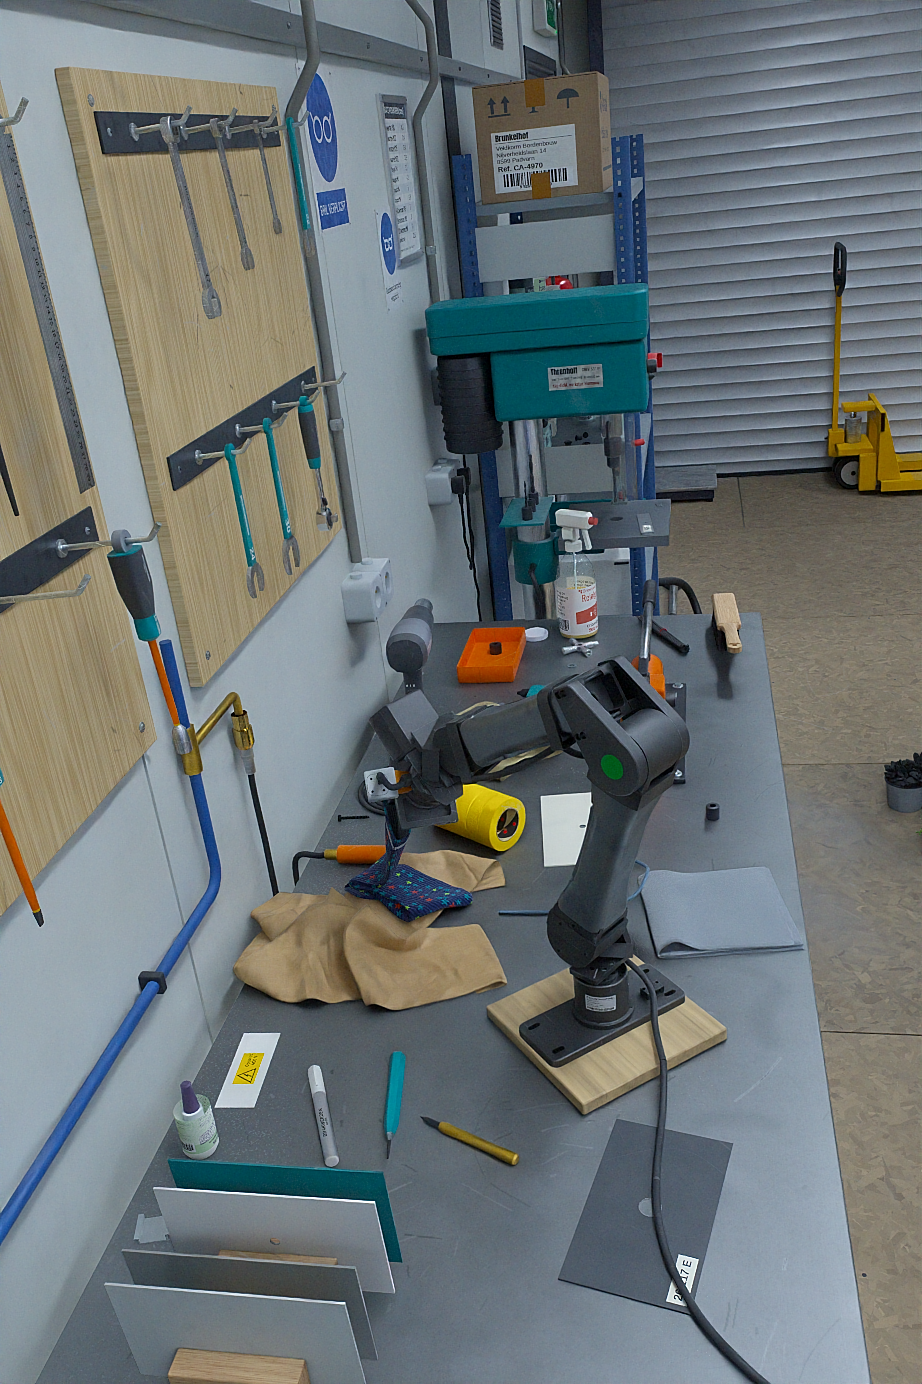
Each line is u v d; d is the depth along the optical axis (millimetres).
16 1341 1081
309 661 1919
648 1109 1240
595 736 1129
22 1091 1097
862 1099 2389
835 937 2865
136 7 1324
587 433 3757
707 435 6608
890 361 6280
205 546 1480
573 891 1262
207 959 1506
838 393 6098
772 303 6257
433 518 2835
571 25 5913
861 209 5997
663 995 1359
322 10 2057
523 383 2656
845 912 2950
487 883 1649
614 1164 1176
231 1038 1410
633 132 6025
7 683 1054
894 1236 2093
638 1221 1111
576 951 1296
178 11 1426
